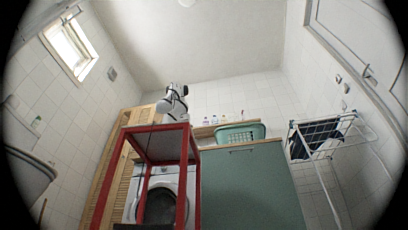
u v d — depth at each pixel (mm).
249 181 1218
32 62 1305
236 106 2588
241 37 2573
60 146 1495
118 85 2574
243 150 1389
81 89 1858
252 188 1182
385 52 922
